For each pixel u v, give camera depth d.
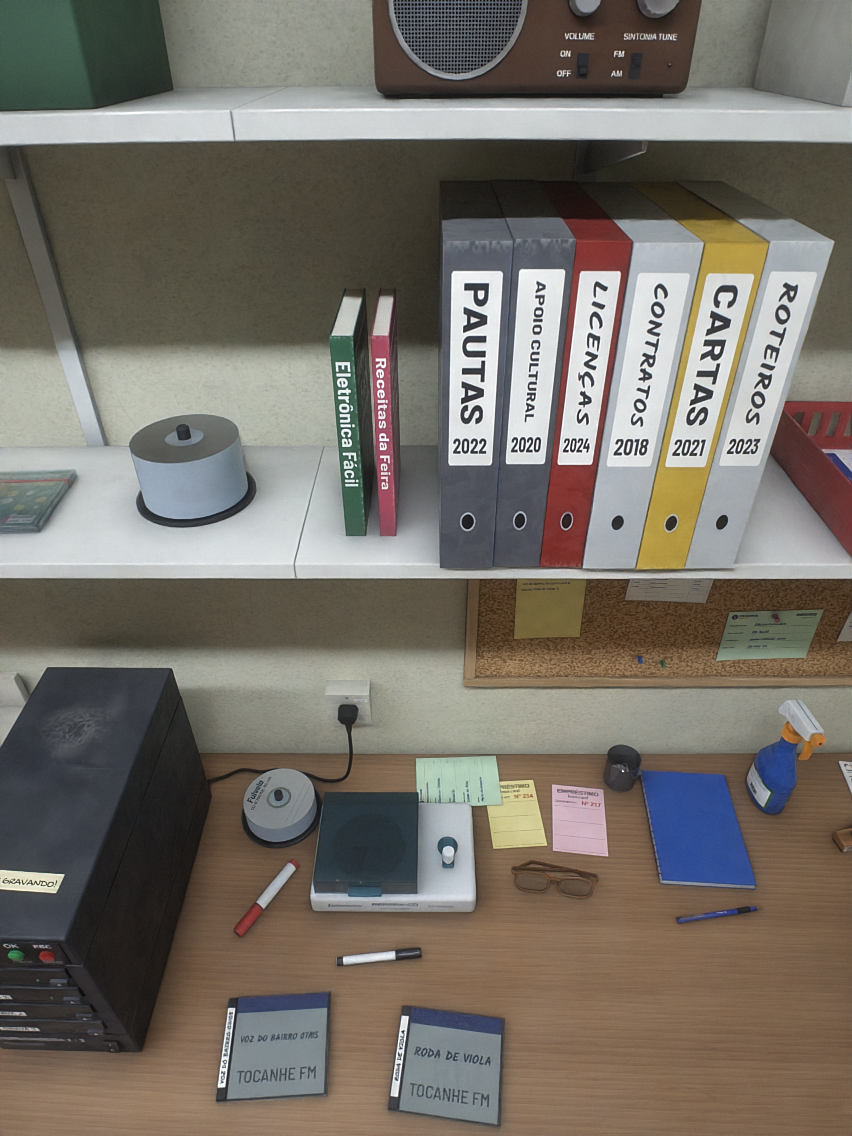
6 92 0.510
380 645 1.185
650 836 1.194
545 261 0.553
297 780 1.235
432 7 0.518
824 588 1.089
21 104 0.515
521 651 1.172
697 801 1.232
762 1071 0.919
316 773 1.298
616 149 0.619
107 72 0.534
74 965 0.776
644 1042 0.948
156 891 0.987
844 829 1.178
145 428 0.819
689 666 1.191
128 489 0.858
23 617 1.152
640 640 1.156
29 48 0.494
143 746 0.946
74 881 0.789
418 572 0.744
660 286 0.560
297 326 0.865
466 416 0.630
